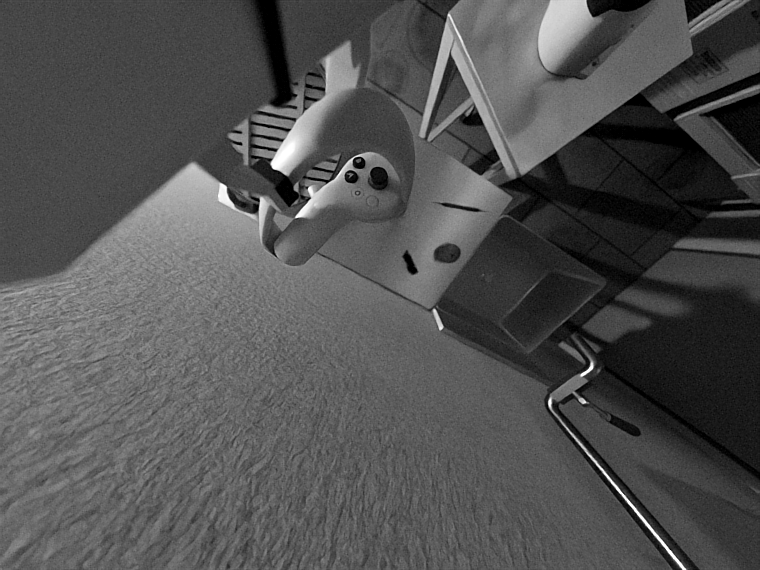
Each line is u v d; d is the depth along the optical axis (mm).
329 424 151
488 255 668
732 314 844
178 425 109
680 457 536
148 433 100
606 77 345
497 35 334
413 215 456
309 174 291
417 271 497
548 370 644
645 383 999
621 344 1162
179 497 88
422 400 226
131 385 113
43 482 74
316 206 135
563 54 318
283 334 208
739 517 378
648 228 1116
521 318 686
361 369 221
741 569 237
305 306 274
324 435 143
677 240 1129
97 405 99
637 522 193
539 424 309
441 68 430
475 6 321
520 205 1123
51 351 107
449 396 257
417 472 152
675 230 1108
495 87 364
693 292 985
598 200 1079
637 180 1023
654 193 1040
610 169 1013
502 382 379
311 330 236
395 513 123
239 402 134
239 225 412
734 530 319
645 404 966
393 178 139
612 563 162
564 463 252
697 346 897
